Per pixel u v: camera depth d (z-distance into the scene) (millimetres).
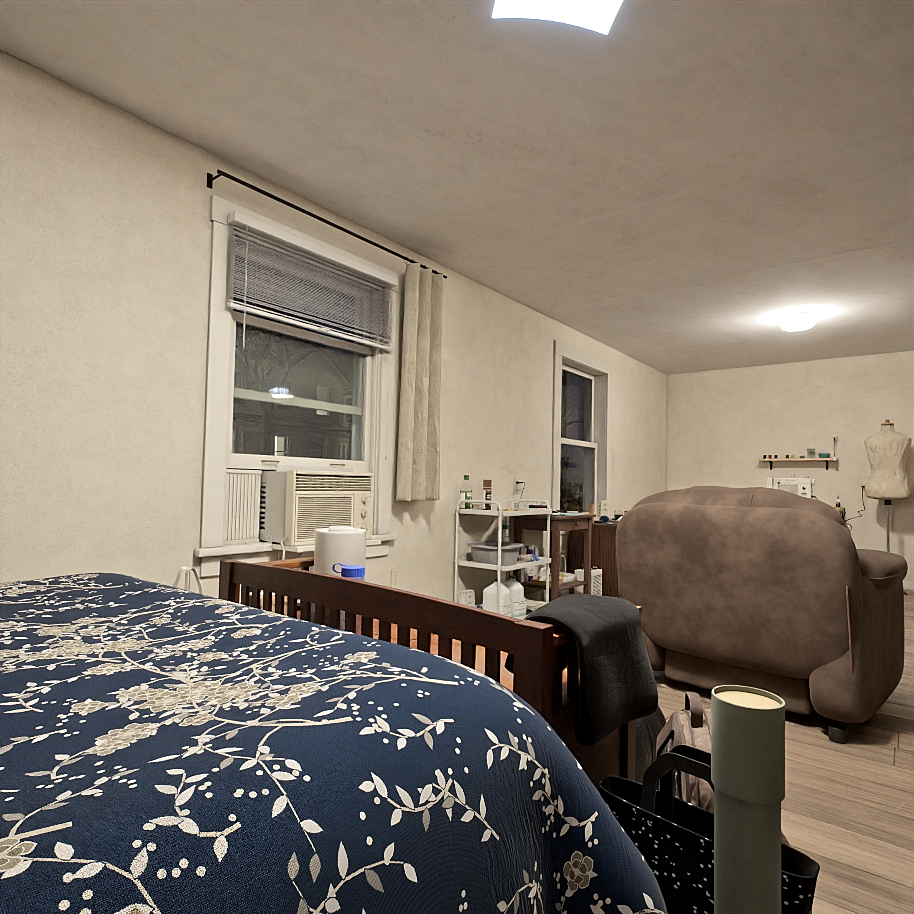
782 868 923
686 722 1196
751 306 4281
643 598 2544
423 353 3239
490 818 657
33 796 500
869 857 1441
